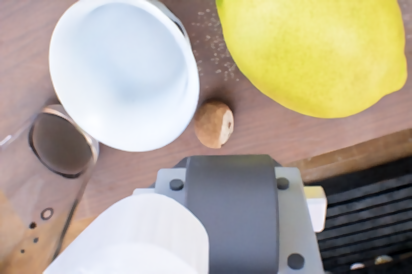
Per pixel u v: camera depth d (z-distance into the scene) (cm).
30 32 29.0
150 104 27.2
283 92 20.2
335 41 18.0
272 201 14.1
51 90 31.2
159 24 25.9
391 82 20.1
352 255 148.2
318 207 20.6
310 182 148.4
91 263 8.7
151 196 9.6
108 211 9.8
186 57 22.1
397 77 20.4
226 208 14.1
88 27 24.9
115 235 8.8
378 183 131.1
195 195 14.4
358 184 134.6
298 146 29.4
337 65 18.4
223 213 14.1
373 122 27.3
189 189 14.5
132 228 8.8
